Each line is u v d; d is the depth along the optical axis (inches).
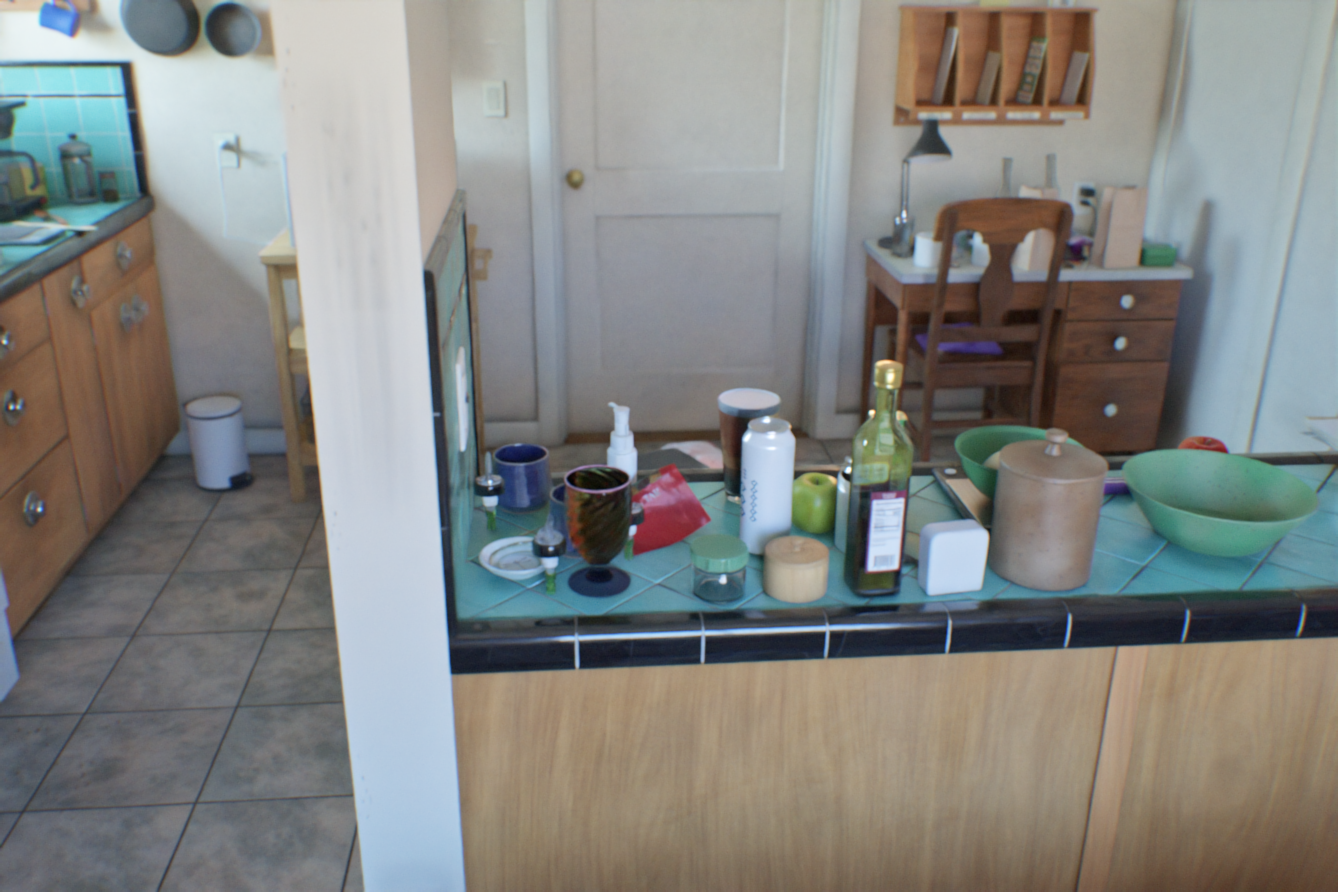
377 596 51.45
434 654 52.73
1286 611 55.94
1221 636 56.14
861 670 55.65
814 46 157.00
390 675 52.92
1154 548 61.49
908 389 165.46
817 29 156.25
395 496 49.84
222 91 149.49
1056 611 55.10
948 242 140.72
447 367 52.20
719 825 58.18
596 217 162.88
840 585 57.56
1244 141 142.01
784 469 58.56
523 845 57.58
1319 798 60.92
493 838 57.27
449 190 59.11
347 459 49.06
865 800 58.41
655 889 59.27
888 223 163.19
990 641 55.06
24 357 117.62
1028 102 152.86
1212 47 148.41
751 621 53.97
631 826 57.74
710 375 172.41
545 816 57.07
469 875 57.95
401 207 45.55
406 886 57.19
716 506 65.92
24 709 109.09
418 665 52.86
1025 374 150.79
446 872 57.10
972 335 147.65
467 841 57.20
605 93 157.32
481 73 151.43
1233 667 57.46
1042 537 56.15
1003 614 54.86
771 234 166.17
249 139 151.86
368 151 44.69
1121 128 161.26
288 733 105.97
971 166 161.34
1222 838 61.32
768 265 167.74
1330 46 125.72
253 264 157.62
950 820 59.33
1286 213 133.39
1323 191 127.87
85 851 91.70
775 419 59.73
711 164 161.92
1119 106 160.15
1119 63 158.07
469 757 55.48
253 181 153.77
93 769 101.04
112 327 140.03
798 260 167.34
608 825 57.59
